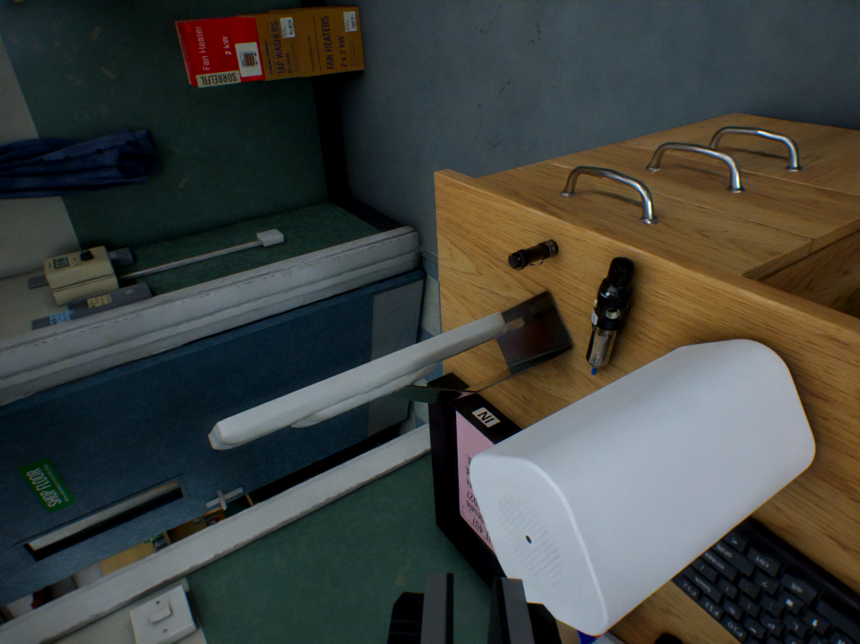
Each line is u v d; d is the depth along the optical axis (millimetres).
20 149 2042
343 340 2434
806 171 792
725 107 1176
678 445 380
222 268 2214
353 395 543
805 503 480
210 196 2547
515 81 1663
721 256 572
